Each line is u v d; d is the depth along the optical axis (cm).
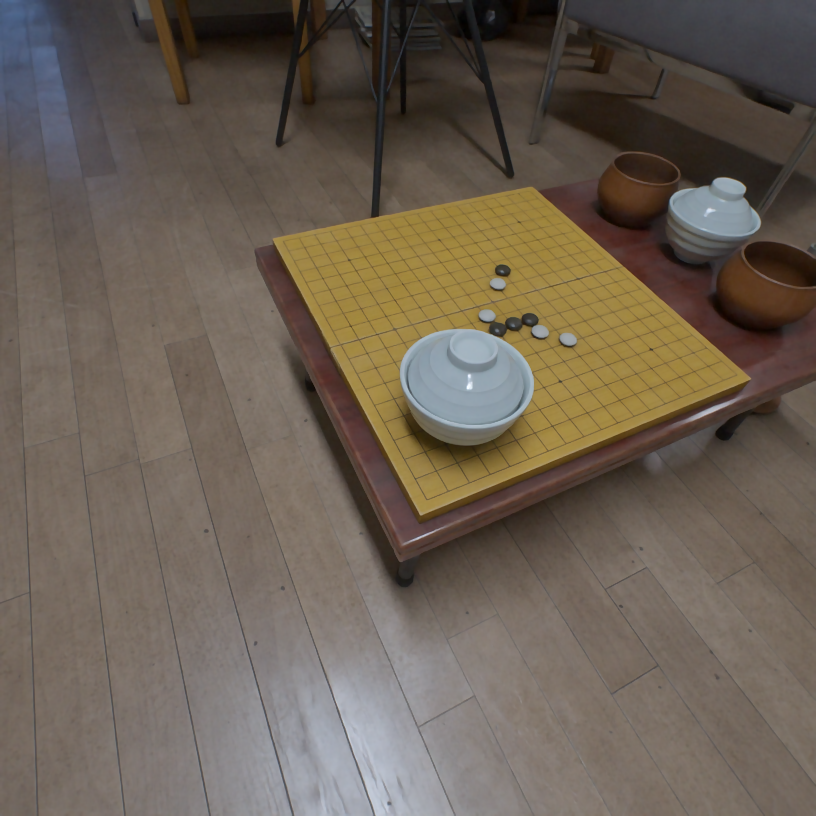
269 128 144.3
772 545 74.3
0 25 176.9
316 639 62.4
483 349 43.2
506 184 133.6
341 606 65.0
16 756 53.5
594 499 77.1
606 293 65.1
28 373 84.7
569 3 122.1
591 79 184.3
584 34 123.9
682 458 82.9
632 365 57.4
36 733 54.8
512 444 49.6
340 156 137.0
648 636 65.2
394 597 66.2
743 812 54.7
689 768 56.8
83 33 178.1
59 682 57.8
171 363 88.1
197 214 116.0
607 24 117.8
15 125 135.3
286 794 53.0
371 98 161.5
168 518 70.7
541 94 138.4
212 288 100.7
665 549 72.8
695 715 60.0
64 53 166.4
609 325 61.4
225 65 169.9
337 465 77.8
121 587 64.6
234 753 54.8
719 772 56.7
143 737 55.1
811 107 99.0
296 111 152.2
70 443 77.0
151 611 63.1
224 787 53.0
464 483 46.6
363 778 54.2
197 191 121.9
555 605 66.9
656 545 73.1
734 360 61.6
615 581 69.4
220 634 62.0
